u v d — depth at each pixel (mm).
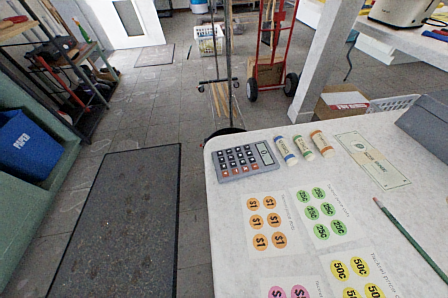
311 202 286
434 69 2005
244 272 228
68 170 1244
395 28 828
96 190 1126
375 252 236
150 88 1984
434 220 261
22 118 983
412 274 220
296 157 350
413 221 261
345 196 291
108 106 1776
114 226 970
